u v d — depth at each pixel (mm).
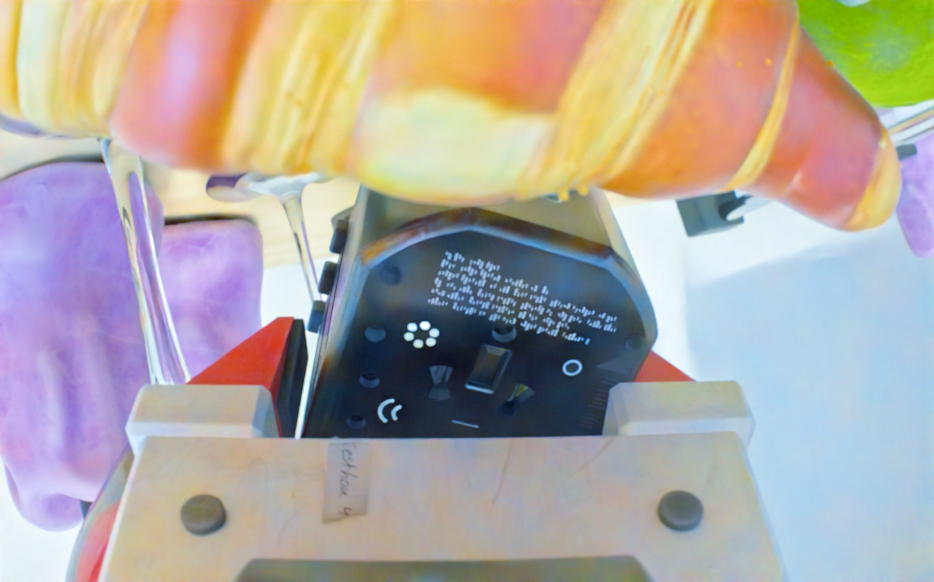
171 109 58
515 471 110
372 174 68
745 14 78
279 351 147
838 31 159
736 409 128
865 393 752
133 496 103
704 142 79
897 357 794
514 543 100
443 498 106
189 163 62
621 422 127
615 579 81
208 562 96
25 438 238
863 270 795
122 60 58
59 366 238
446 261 120
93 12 55
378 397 132
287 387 144
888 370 780
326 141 64
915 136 386
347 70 61
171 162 62
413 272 120
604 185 82
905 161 649
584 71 67
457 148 66
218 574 94
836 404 726
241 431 123
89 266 255
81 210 247
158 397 127
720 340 670
